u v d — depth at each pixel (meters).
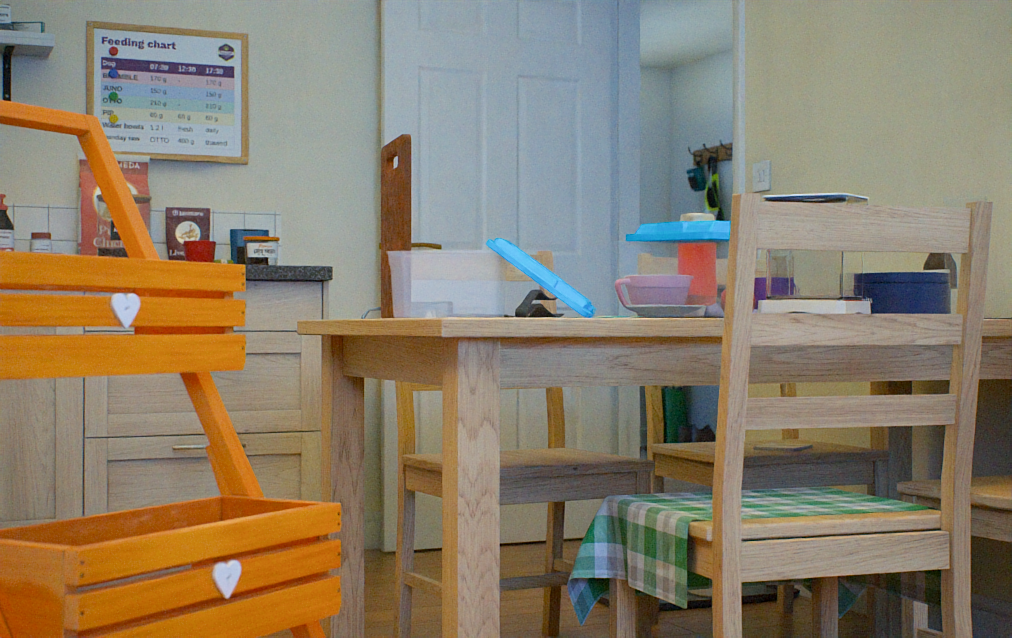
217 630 1.627
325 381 2.888
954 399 2.152
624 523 2.339
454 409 2.215
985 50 3.310
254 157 4.660
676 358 2.384
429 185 4.750
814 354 2.494
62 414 3.864
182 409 3.999
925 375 2.588
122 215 2.016
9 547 1.491
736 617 2.037
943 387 3.440
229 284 1.881
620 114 5.089
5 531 1.590
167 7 4.552
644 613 3.085
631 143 5.119
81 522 1.687
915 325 2.113
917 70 3.531
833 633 2.520
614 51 5.094
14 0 4.369
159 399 3.974
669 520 2.174
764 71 4.157
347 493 2.866
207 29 4.601
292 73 4.711
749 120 4.229
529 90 4.909
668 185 8.973
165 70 4.538
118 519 1.739
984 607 3.285
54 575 1.459
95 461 3.897
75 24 4.440
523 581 3.169
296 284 4.122
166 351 1.778
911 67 3.552
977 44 3.334
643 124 8.905
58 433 3.859
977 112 3.334
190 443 3.999
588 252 5.002
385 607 3.786
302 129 4.724
